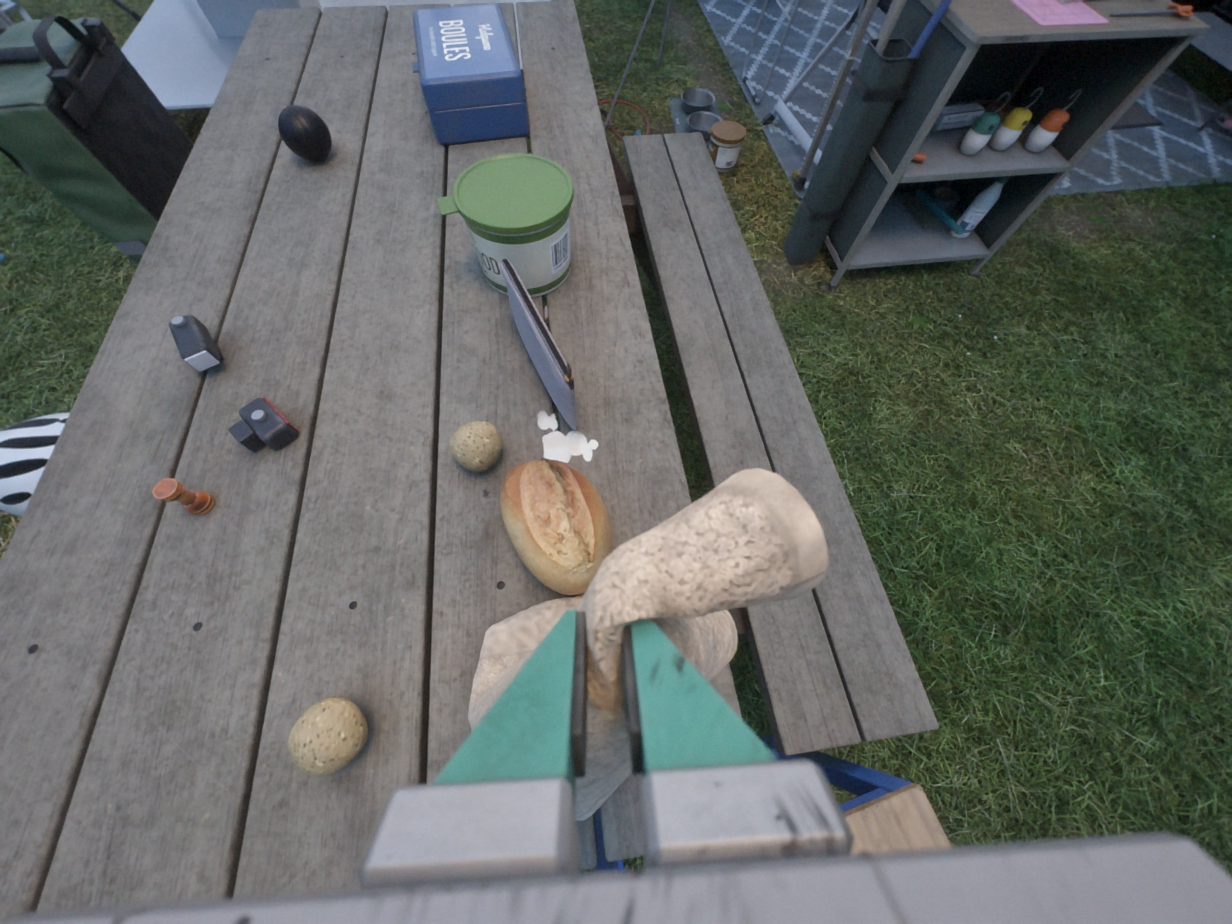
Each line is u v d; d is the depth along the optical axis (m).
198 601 0.433
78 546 0.454
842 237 1.587
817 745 0.649
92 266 1.642
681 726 0.073
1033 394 1.481
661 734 0.072
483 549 0.462
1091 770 1.017
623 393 0.554
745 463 0.851
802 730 0.657
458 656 0.417
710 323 1.006
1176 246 1.837
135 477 0.489
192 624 0.424
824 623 0.733
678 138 1.327
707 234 1.139
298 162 0.744
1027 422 1.435
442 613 0.433
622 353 0.581
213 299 0.606
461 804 0.061
